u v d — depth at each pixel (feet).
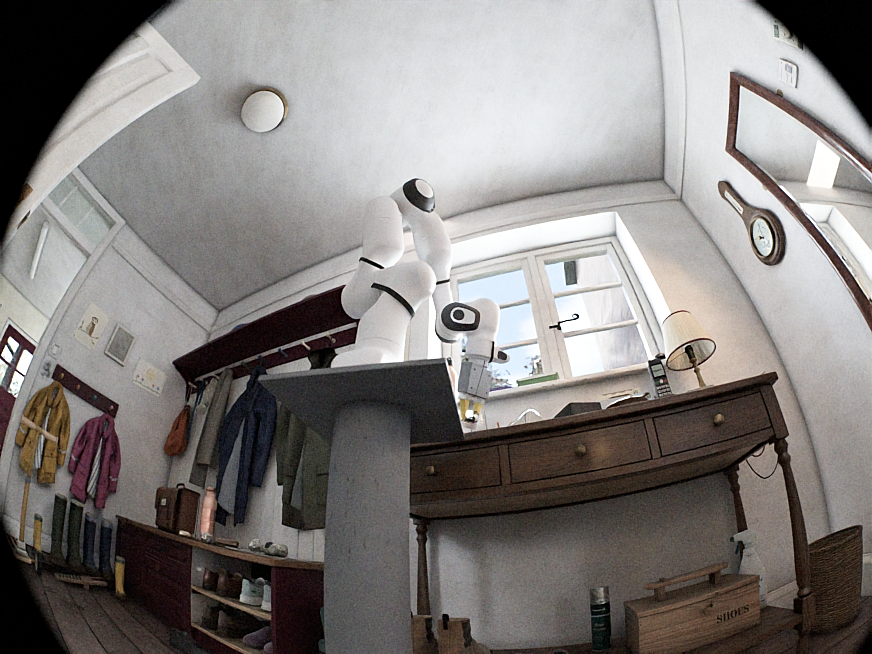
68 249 4.720
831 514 2.167
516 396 4.416
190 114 3.551
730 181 3.370
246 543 4.516
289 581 2.947
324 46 3.266
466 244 6.282
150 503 5.330
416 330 5.473
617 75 3.792
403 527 1.797
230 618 2.856
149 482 5.464
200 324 7.794
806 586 1.313
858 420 1.813
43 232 3.570
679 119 3.809
